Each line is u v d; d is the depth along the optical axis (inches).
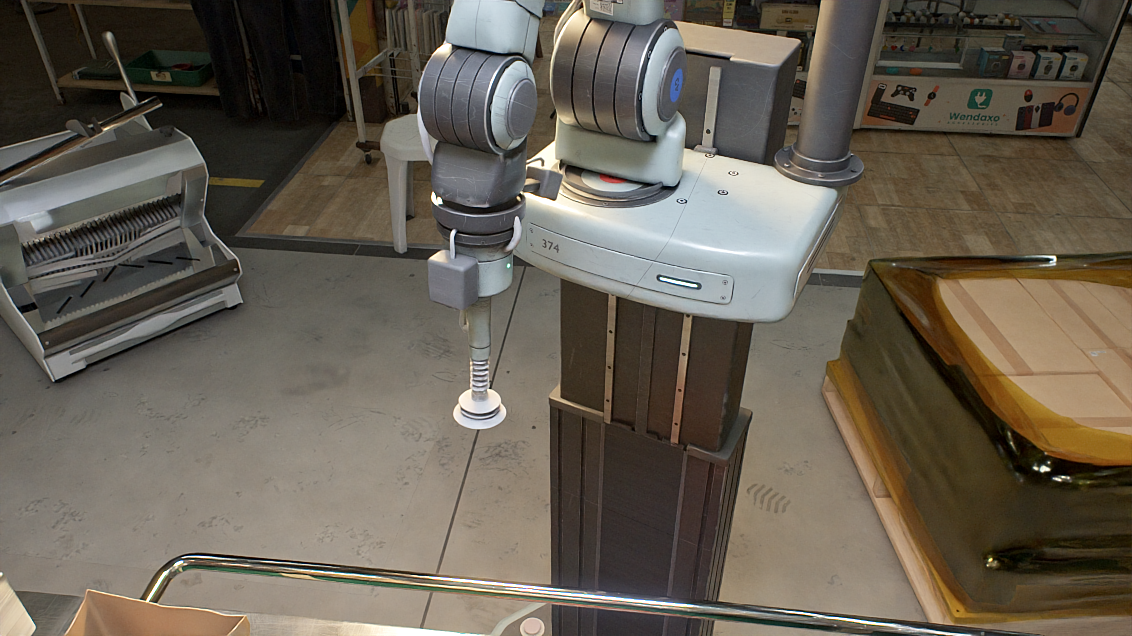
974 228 137.27
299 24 158.75
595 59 28.98
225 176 150.89
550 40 215.99
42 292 101.55
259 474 91.76
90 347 104.01
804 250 29.53
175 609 28.78
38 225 95.04
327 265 126.76
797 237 29.61
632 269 30.55
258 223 137.07
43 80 188.78
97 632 29.82
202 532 85.25
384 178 150.81
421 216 139.44
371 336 112.30
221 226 136.16
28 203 92.98
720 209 31.18
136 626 30.03
